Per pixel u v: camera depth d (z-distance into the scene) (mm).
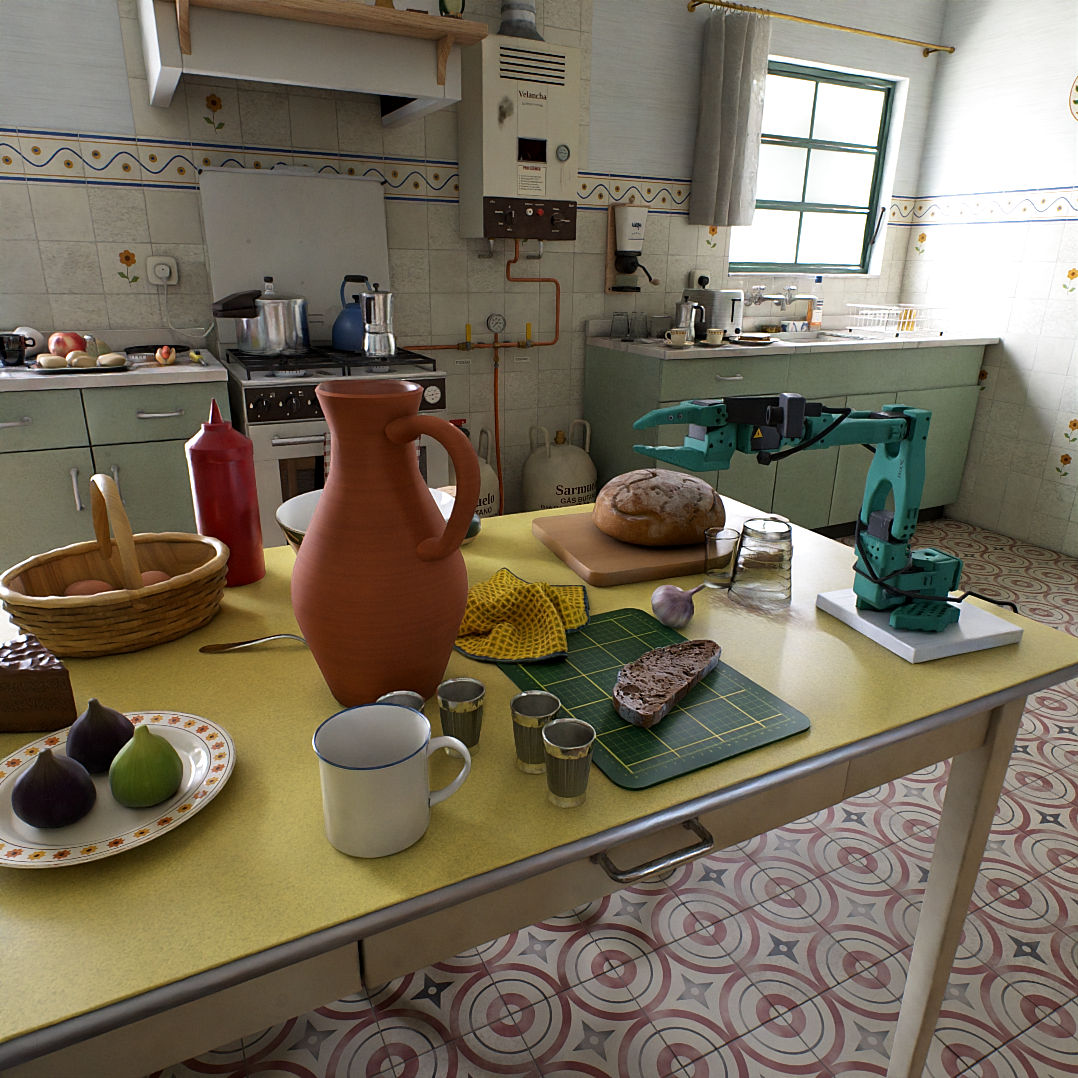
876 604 895
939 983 1084
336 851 572
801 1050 1237
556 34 2784
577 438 3341
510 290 3000
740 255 3544
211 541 966
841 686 809
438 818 608
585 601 978
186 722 696
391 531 681
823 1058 1225
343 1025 1264
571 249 3063
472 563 1119
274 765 668
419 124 2668
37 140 2217
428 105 2232
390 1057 1215
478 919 645
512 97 2562
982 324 3592
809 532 1274
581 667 831
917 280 3854
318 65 1960
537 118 2621
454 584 720
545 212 2730
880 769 861
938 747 902
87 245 2346
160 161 2365
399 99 2430
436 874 553
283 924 509
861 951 1418
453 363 2985
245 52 1882
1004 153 3402
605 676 813
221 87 2379
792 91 3405
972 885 1033
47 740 666
